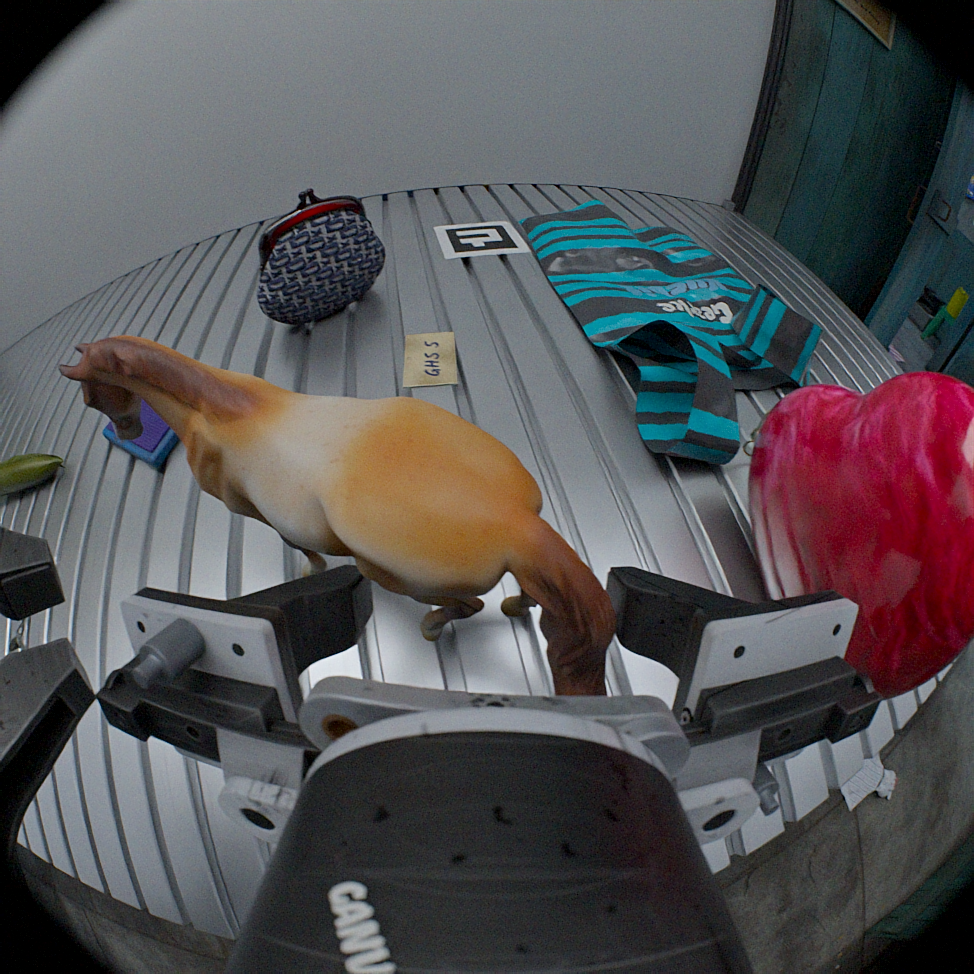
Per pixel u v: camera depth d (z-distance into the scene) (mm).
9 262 269
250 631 67
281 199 473
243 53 249
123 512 225
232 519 231
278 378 295
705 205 595
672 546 232
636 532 246
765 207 768
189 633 64
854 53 281
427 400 284
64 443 258
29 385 312
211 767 150
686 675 77
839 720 58
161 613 67
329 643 117
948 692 762
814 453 153
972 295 1238
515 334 326
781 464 177
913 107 338
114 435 249
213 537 222
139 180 335
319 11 234
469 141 475
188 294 380
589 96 427
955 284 1888
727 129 467
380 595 211
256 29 223
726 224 549
